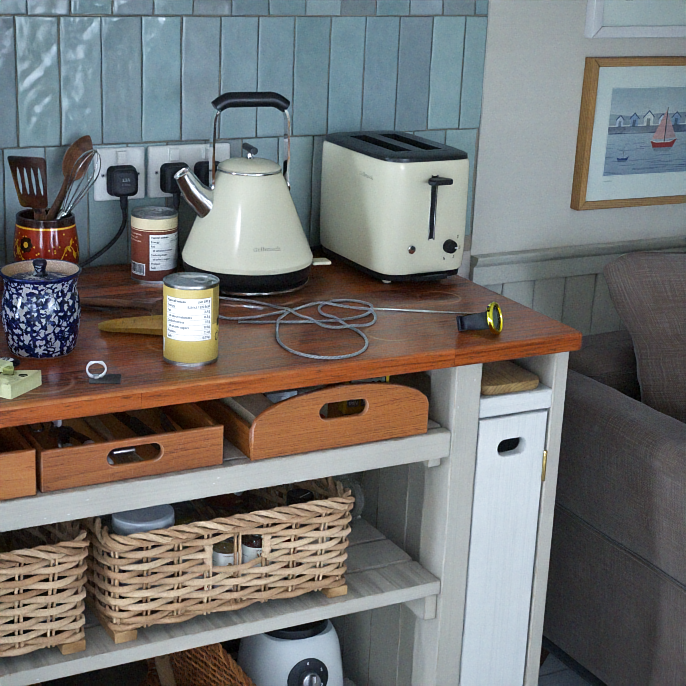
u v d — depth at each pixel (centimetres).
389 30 249.4
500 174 270.0
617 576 252.3
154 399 181.8
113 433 199.6
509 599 223.5
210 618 201.5
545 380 216.4
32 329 187.3
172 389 182.6
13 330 188.3
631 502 240.8
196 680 233.7
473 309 222.1
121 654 192.6
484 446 212.2
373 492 238.7
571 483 256.5
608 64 271.0
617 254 287.7
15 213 227.3
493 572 220.3
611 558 252.8
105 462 184.2
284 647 230.7
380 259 231.0
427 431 207.9
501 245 275.0
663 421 239.9
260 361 193.3
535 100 268.9
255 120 242.3
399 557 222.5
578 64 271.2
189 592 196.5
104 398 178.5
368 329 209.5
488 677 226.2
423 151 231.0
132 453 191.3
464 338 207.3
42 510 180.8
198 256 222.1
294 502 210.3
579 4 267.3
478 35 258.2
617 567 251.7
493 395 211.2
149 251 226.3
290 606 205.8
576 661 272.5
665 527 234.4
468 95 261.0
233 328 207.1
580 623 265.6
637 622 249.7
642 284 254.2
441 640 218.9
